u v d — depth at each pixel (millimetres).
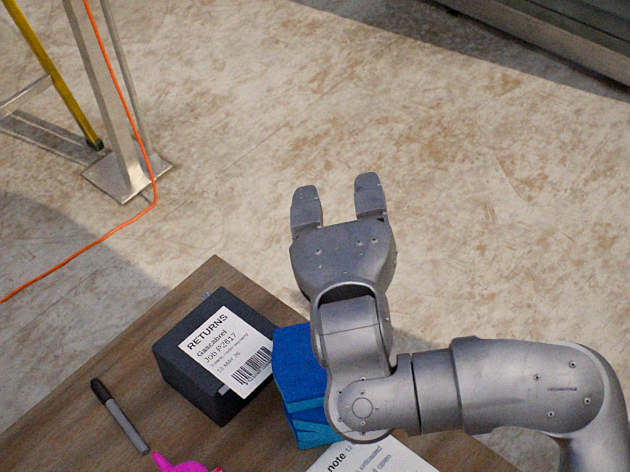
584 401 651
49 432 1166
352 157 2571
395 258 768
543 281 2243
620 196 2393
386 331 682
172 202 2524
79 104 2821
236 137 2665
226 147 2642
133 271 2380
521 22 2749
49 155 2688
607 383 661
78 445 1150
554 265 2271
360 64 2822
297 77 2810
